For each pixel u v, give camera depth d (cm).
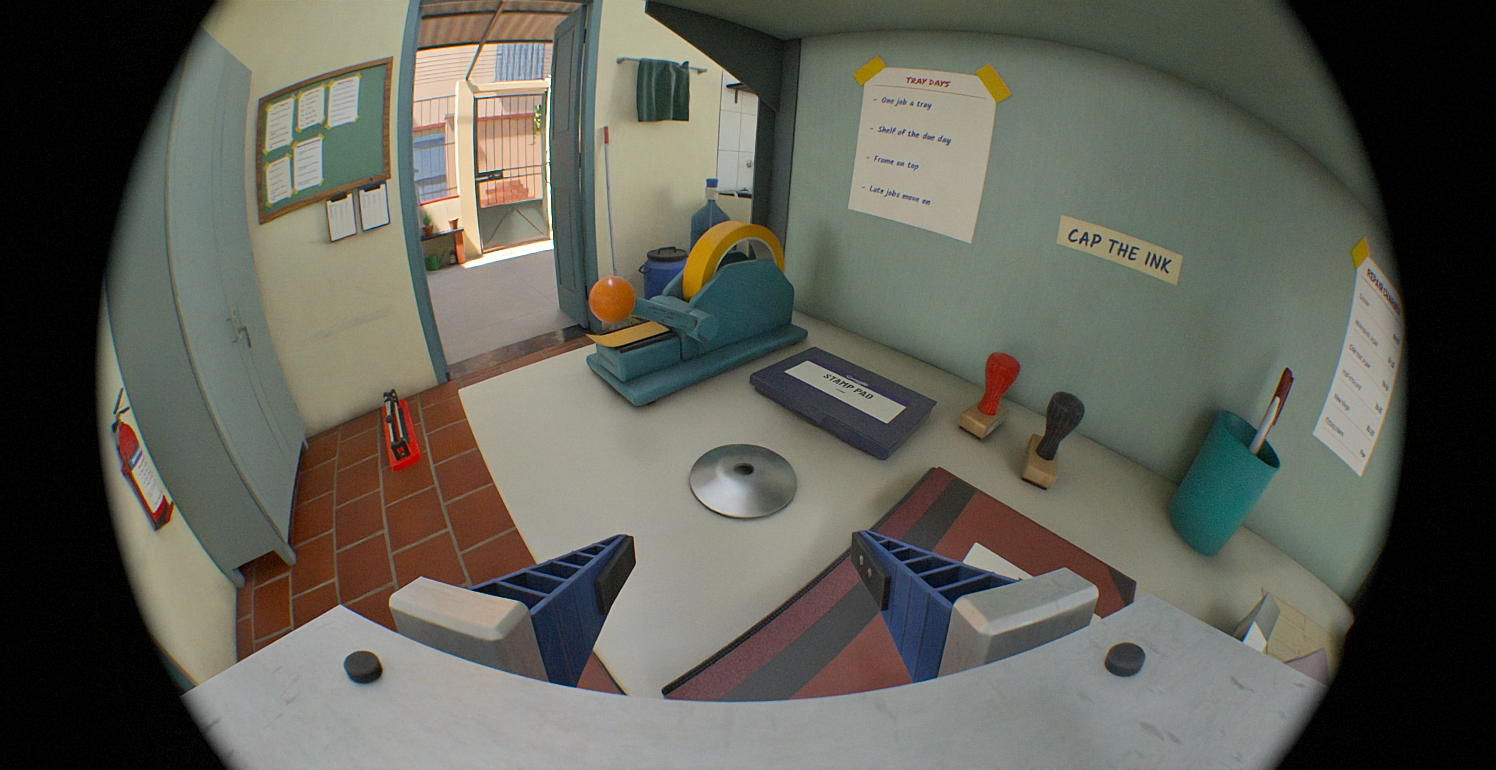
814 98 35.9
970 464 24.6
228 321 55.2
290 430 100.6
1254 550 12.3
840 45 31.3
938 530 18.0
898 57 28.2
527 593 6.5
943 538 17.5
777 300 37.1
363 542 92.7
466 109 357.7
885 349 39.7
